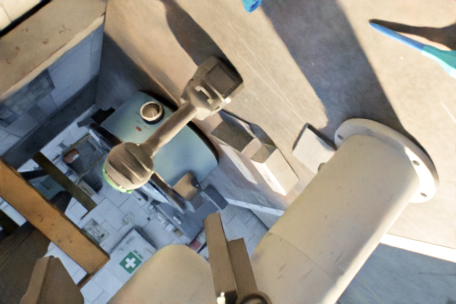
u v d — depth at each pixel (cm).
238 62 53.9
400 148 40.3
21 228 76.5
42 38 77.4
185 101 56.7
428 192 42.6
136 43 78.8
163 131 54.1
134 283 34.7
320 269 36.7
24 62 76.1
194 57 63.4
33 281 14.6
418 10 28.3
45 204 77.1
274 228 40.6
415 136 39.0
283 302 35.7
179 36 61.4
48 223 77.2
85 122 303.3
